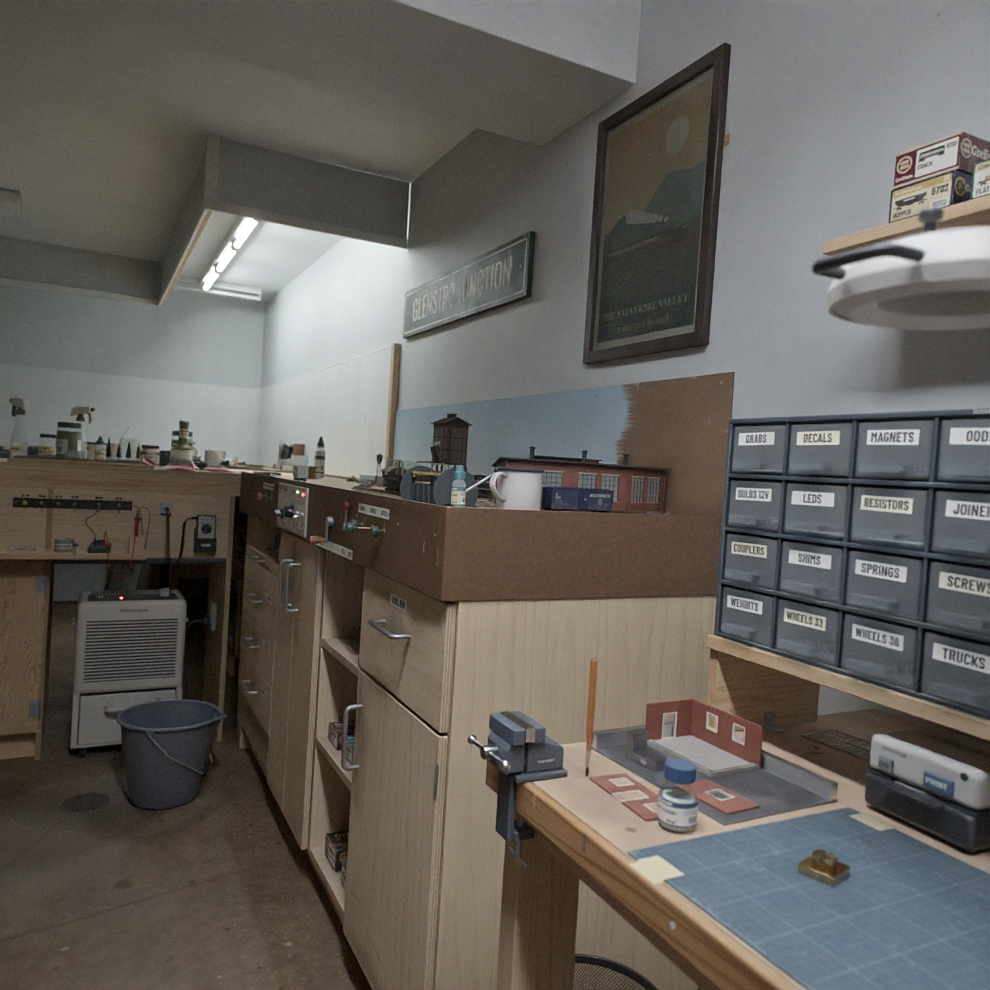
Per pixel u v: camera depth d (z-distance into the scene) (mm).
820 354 1403
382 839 1539
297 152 3065
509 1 1765
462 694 1325
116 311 5658
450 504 1519
